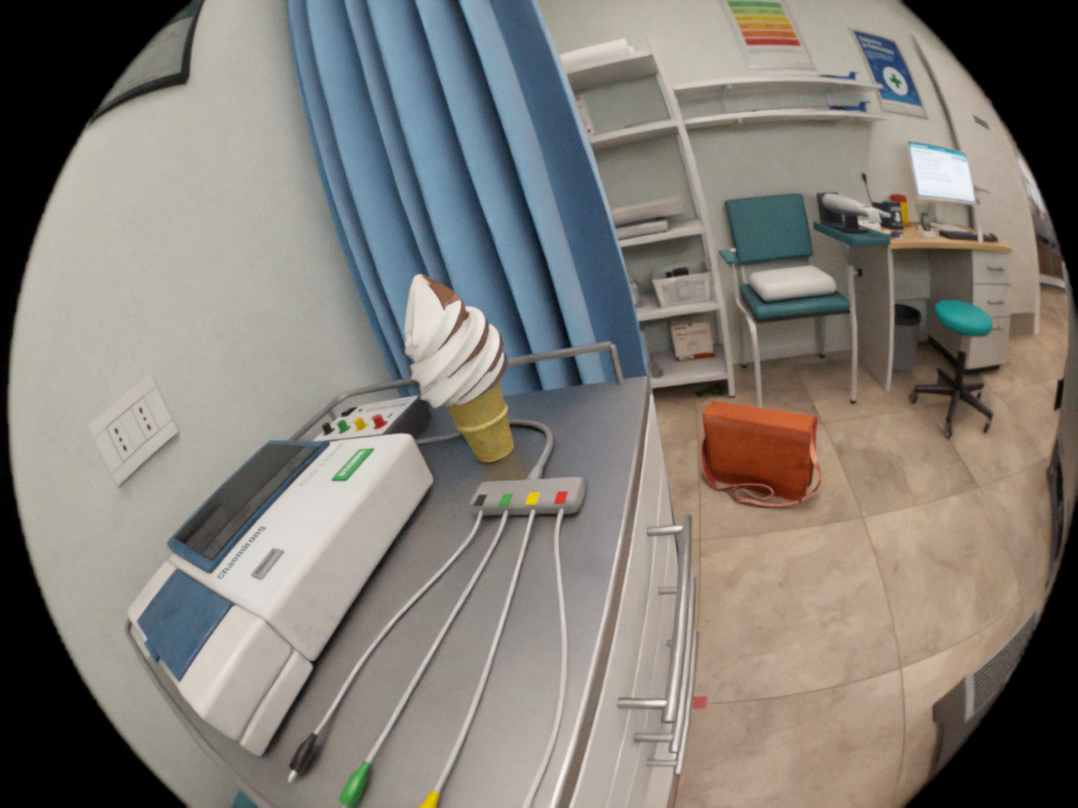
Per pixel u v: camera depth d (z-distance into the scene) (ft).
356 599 0.895
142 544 0.948
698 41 4.762
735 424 4.452
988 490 2.793
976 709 0.669
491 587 0.848
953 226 4.274
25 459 0.364
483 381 1.136
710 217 6.442
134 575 0.867
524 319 1.885
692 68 5.097
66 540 0.557
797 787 1.610
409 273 2.053
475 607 0.807
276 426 1.721
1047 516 1.612
